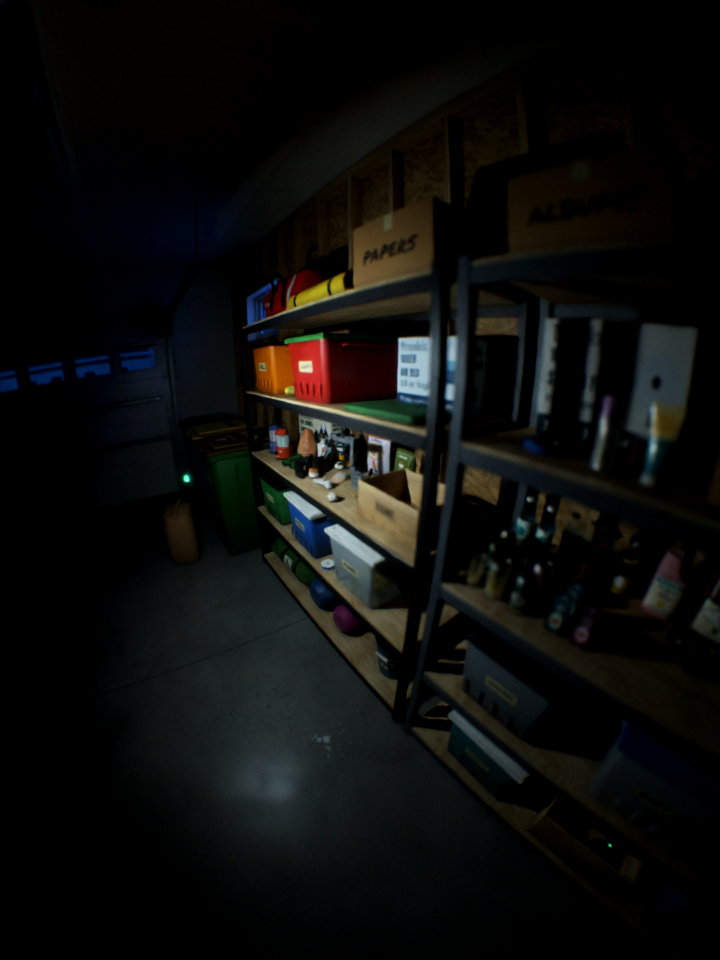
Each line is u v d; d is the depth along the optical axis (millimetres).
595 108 621
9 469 2877
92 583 2358
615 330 655
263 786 1112
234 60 728
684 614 704
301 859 831
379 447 1818
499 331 1287
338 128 1237
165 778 1078
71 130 854
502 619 820
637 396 652
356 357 1451
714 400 667
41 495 3224
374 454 1854
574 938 434
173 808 958
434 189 1311
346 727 1416
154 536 3166
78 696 1379
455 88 888
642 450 590
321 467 1947
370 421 1140
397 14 548
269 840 893
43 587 2213
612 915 436
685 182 524
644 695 512
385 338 1495
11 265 2040
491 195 1095
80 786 934
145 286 3317
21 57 374
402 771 1185
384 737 1357
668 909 323
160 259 3029
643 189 351
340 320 1871
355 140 1346
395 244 921
